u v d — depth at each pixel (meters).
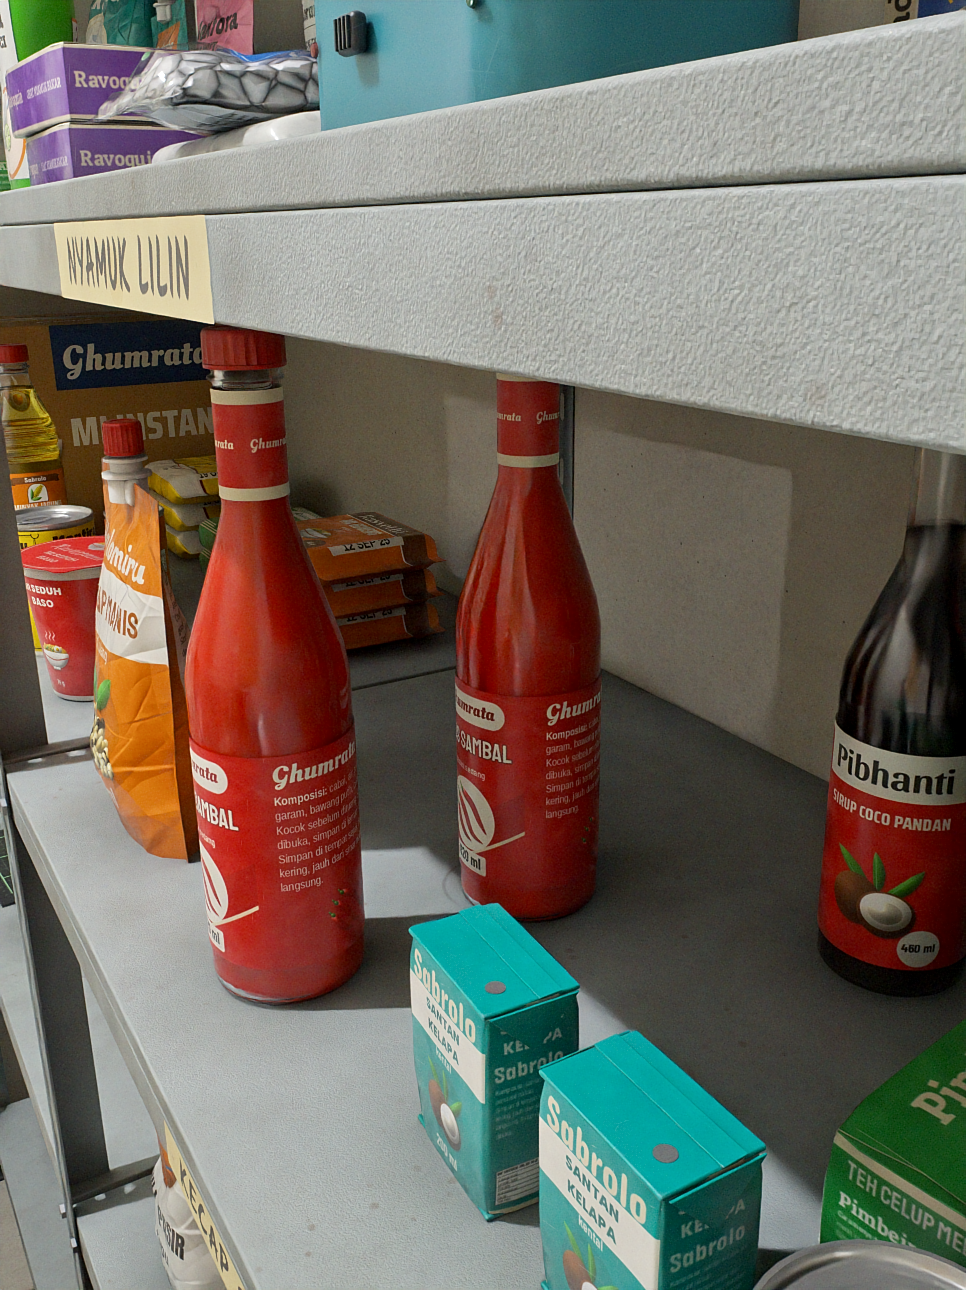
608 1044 0.367
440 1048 0.419
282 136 0.357
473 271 0.160
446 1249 0.400
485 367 0.161
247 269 0.232
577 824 0.573
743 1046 0.497
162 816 0.647
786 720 0.762
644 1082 0.351
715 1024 0.511
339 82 0.293
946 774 0.487
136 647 0.617
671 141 0.122
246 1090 0.475
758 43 0.256
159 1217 0.787
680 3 0.244
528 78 0.237
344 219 0.191
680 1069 0.357
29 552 0.868
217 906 0.517
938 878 0.503
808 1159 0.436
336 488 1.330
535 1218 0.412
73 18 0.737
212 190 0.241
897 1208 0.338
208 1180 0.430
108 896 0.616
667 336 0.128
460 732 0.573
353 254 0.190
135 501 0.621
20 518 0.971
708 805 0.705
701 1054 0.493
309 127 0.361
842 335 0.107
